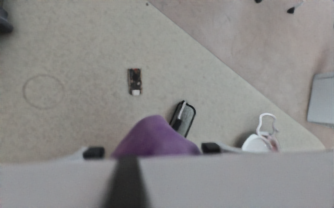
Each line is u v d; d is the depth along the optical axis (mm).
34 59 159
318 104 1367
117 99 185
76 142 172
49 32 162
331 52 1532
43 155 162
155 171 52
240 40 1192
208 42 1104
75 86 171
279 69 1325
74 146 171
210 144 108
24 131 157
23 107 156
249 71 1224
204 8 1090
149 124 116
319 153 63
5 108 152
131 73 188
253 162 56
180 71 209
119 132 186
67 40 168
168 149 97
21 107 156
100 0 177
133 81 188
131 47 189
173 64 206
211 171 51
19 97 155
